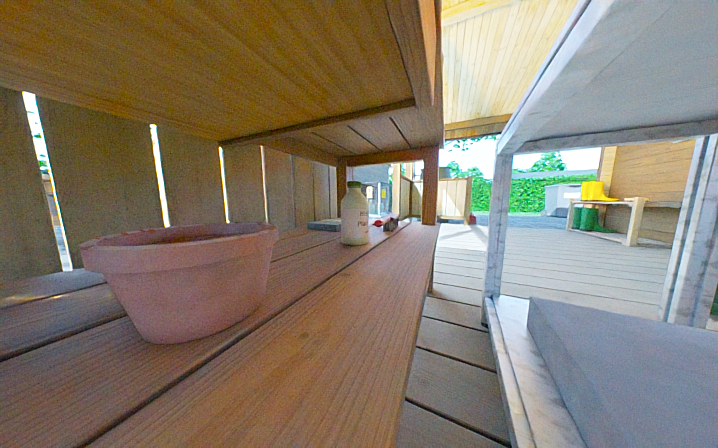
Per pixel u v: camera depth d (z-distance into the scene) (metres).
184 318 0.132
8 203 0.262
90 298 0.202
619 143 0.413
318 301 0.195
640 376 0.228
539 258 1.261
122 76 0.197
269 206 0.651
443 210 2.958
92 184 0.324
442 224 2.961
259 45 0.158
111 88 0.218
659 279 0.929
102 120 0.330
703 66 0.212
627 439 0.170
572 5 1.336
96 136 0.325
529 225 2.828
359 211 0.418
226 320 0.149
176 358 0.126
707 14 0.152
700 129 0.360
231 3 0.124
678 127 0.372
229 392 0.103
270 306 0.186
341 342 0.139
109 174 0.339
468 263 1.167
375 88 0.219
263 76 0.197
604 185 2.179
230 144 0.417
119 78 0.200
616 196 2.072
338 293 0.211
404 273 0.267
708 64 0.209
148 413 0.093
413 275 0.260
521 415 0.259
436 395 0.383
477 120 2.619
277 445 0.081
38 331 0.151
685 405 0.196
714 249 0.367
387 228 0.614
